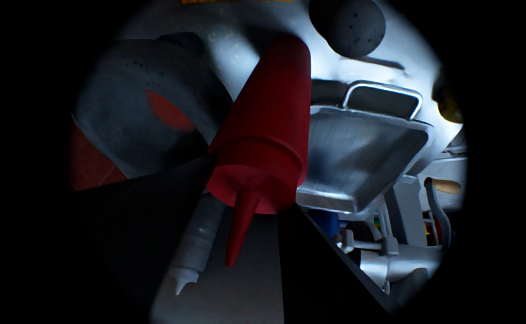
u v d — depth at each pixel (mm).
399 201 283
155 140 233
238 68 215
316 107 198
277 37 180
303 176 91
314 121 253
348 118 239
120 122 199
